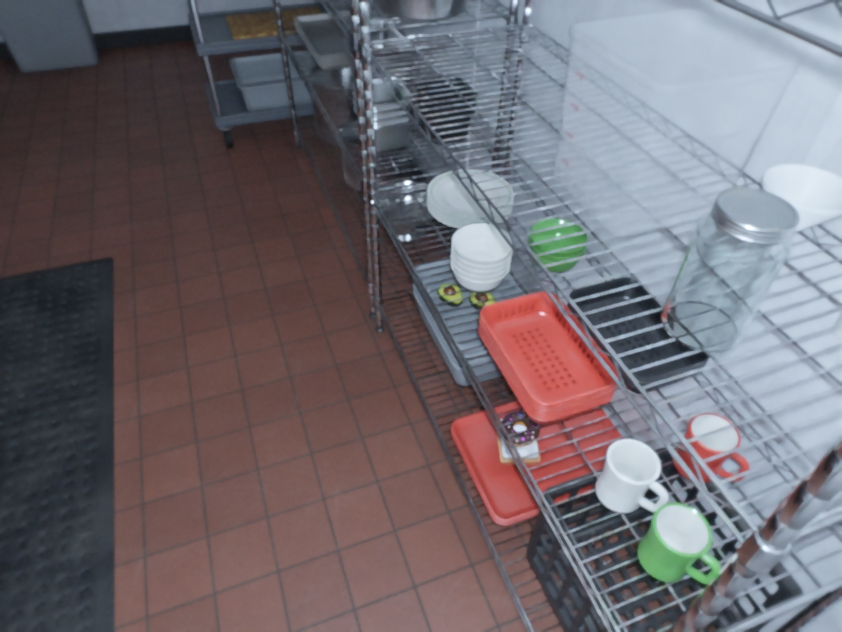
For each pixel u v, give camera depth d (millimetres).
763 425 1102
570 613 1167
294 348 1989
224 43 2565
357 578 1449
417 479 1646
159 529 1529
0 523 1522
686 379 1191
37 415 1770
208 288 2197
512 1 1518
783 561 1137
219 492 1606
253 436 1736
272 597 1413
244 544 1504
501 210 1506
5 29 3358
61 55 3540
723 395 1163
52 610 1374
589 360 1139
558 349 1177
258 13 2846
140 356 1951
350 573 1457
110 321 2059
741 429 1138
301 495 1604
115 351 1965
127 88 3413
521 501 1404
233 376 1898
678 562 850
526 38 1509
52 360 1917
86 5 3640
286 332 2042
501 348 1113
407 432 1757
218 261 2311
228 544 1504
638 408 667
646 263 1309
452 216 1493
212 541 1509
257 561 1474
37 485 1600
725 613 1228
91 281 2196
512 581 1451
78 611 1374
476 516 1418
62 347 1970
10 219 2481
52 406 1787
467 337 1708
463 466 1678
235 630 1360
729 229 595
